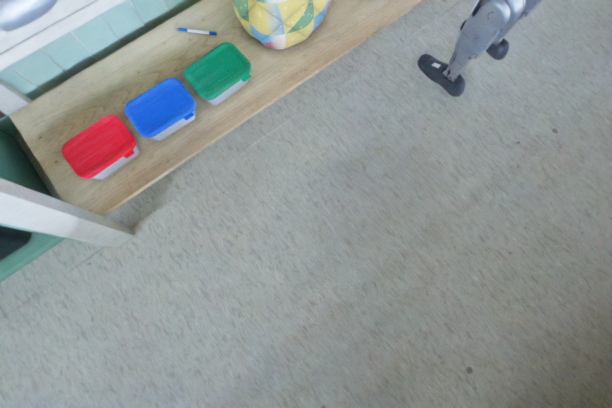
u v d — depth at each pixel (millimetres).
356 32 1164
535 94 1293
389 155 1228
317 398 1036
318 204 1182
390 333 1083
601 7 1392
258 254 1139
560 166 1224
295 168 1213
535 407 1036
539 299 1112
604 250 1153
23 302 1096
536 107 1280
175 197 1184
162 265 1127
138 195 1184
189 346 1068
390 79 1303
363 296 1109
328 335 1079
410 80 1303
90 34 1113
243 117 1083
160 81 1112
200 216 1168
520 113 1273
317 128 1251
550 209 1185
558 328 1091
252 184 1197
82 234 929
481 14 971
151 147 1056
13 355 1057
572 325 1094
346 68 1313
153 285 1111
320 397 1037
